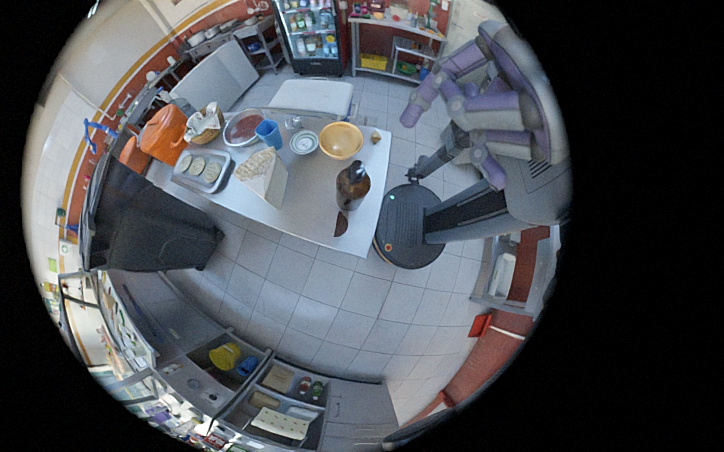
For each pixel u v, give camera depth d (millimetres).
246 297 1195
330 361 849
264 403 399
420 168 726
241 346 918
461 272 817
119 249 536
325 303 1055
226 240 1411
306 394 651
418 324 790
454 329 629
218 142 631
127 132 1910
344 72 1826
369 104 1549
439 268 905
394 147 1328
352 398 453
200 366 658
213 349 763
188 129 642
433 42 993
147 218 677
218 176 550
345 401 428
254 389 506
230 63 1663
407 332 792
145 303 750
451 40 782
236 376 794
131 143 1492
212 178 547
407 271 983
